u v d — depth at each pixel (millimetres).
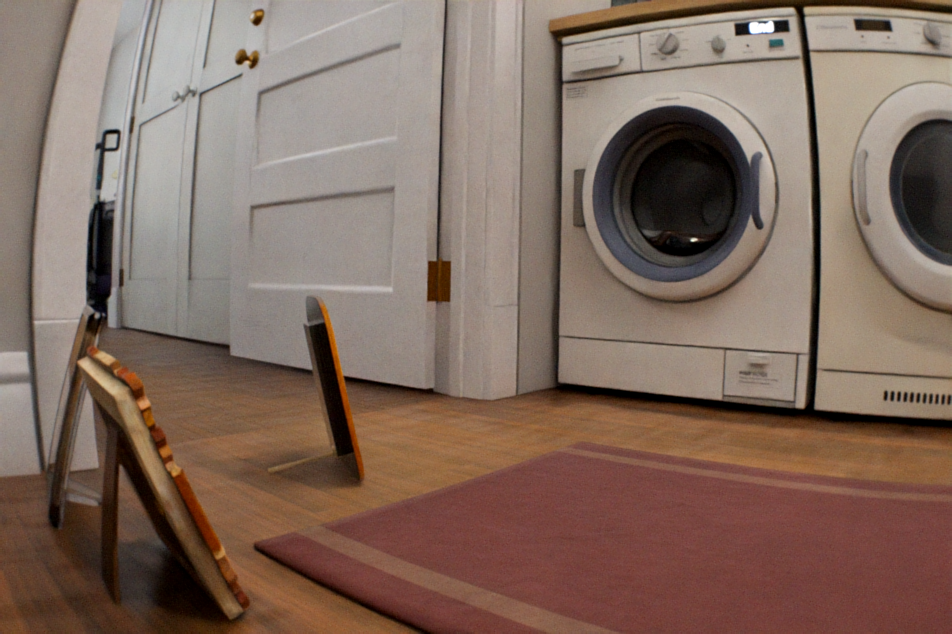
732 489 802
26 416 690
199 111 2509
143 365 1793
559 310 1617
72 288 754
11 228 675
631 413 1341
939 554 506
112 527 438
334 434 863
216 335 2391
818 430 1146
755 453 1001
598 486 834
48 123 687
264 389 1510
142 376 1593
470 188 1480
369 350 1634
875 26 1101
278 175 1861
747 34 1289
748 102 1309
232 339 2033
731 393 1359
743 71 1310
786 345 1284
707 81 1363
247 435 1057
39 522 544
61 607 385
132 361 1863
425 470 911
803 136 1241
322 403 884
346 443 860
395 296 1573
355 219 1671
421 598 508
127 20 5163
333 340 800
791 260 1272
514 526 690
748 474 860
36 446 702
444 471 909
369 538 634
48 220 714
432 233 1523
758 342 1321
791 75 1244
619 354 1522
